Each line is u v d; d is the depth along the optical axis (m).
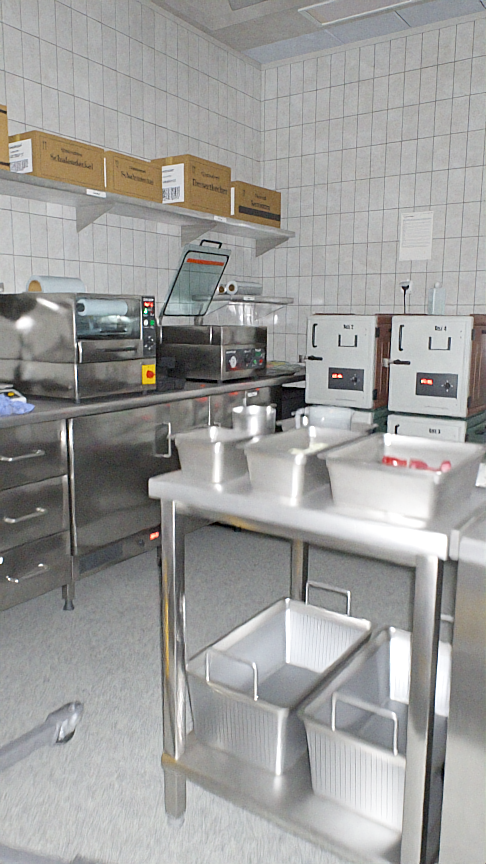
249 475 1.566
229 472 1.499
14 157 2.983
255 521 1.403
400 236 4.318
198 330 3.666
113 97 3.618
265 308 4.902
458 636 1.154
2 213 3.125
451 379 3.560
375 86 4.284
